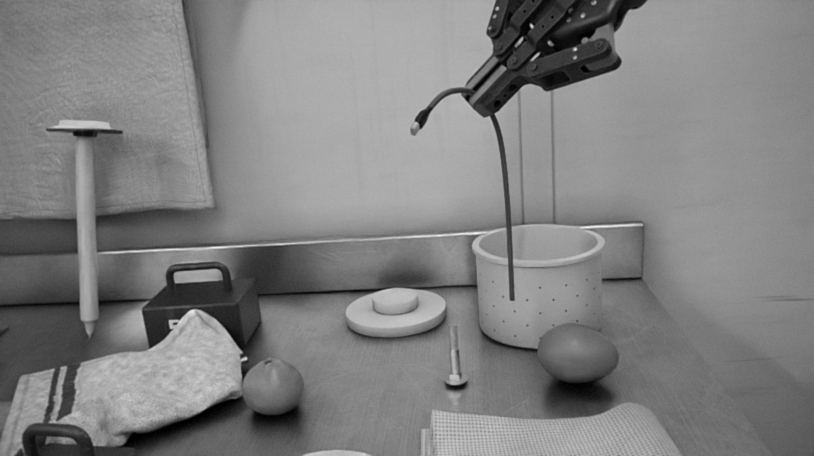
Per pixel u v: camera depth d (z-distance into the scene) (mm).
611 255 930
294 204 985
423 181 961
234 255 974
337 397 681
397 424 623
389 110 937
